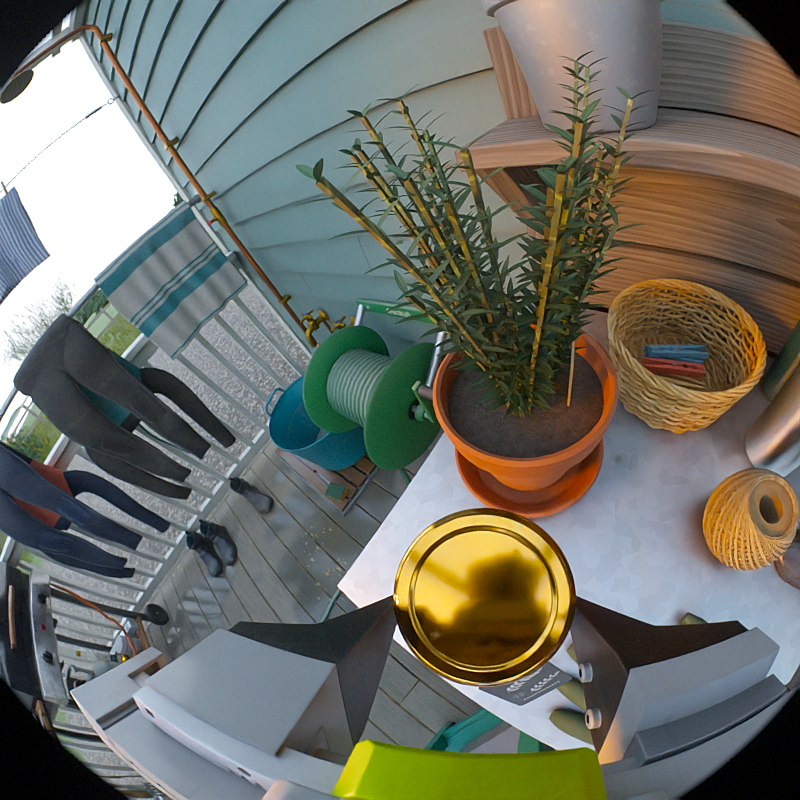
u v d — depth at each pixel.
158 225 0.840
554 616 0.079
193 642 1.059
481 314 0.129
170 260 0.916
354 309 0.982
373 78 0.329
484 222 0.098
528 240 0.098
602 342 0.351
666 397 0.224
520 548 0.095
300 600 1.081
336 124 0.432
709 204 0.195
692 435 0.241
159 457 1.043
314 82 0.375
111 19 0.273
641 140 0.129
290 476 1.518
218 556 1.340
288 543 1.273
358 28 0.264
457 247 0.107
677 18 0.093
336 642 0.067
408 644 0.088
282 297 1.187
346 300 0.947
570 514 0.253
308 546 1.232
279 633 0.068
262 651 0.057
